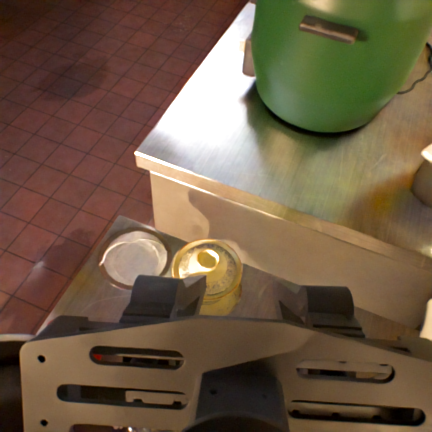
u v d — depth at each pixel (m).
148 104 2.271
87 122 2.159
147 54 2.530
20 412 0.435
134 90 2.330
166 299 0.180
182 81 2.405
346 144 0.880
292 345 0.139
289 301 0.211
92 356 0.146
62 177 1.940
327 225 0.770
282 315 0.226
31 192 1.878
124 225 0.725
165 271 0.653
